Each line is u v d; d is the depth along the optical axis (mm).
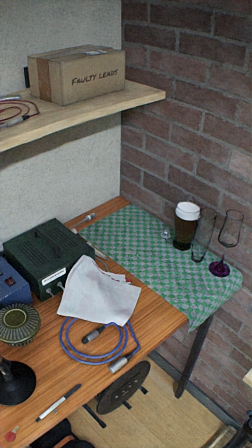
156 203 1314
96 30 916
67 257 1044
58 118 718
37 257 1049
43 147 1078
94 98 804
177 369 1802
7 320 915
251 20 655
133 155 1269
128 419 1724
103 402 1535
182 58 876
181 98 963
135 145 1230
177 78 933
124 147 1282
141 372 1630
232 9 671
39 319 930
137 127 1176
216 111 898
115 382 1482
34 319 923
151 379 1868
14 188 1102
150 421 1711
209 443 1611
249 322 1229
